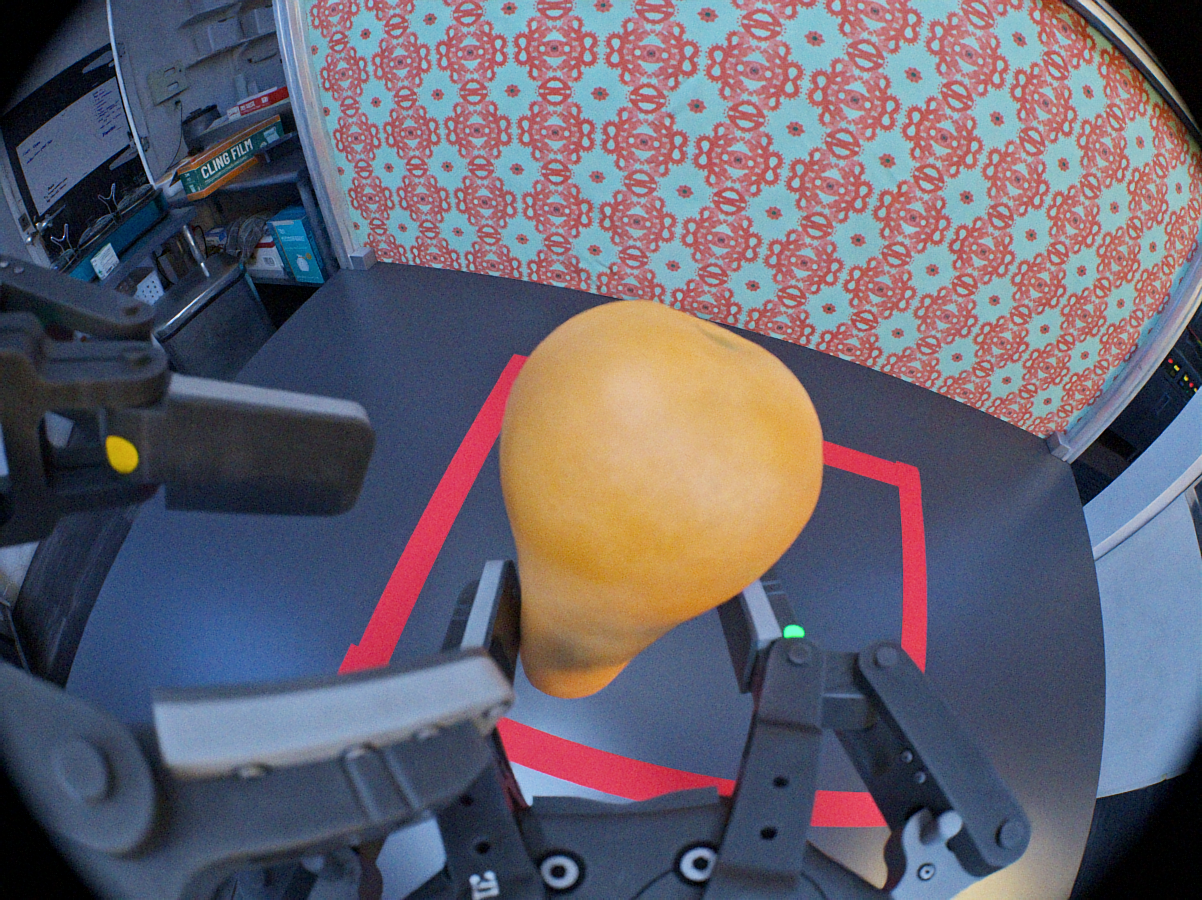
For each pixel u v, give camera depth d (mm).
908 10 239
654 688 383
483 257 740
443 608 423
